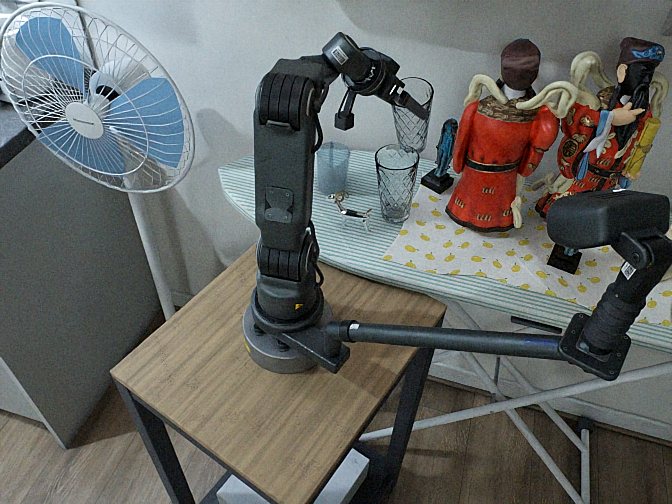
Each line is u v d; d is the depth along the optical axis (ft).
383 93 2.888
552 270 3.348
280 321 2.770
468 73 3.671
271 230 2.414
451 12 3.434
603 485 5.387
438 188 3.749
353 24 3.665
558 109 2.856
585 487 5.261
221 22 3.930
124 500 5.117
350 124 2.927
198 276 6.148
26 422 5.589
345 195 3.743
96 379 5.624
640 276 1.561
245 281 3.369
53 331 4.785
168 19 4.035
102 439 5.501
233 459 2.624
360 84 2.960
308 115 2.107
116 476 5.262
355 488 4.649
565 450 5.614
